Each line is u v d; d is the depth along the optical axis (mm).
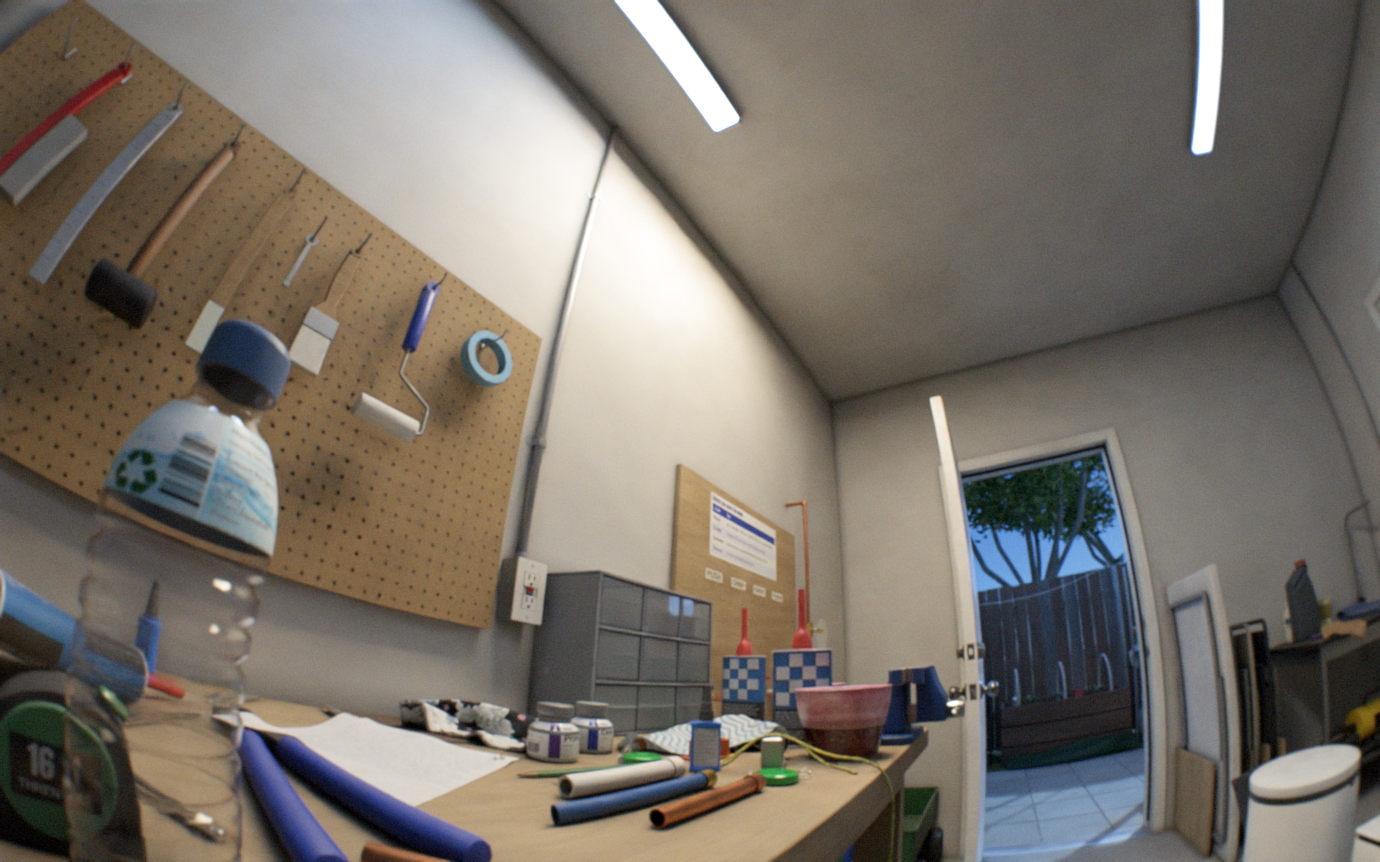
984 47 1155
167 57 364
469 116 994
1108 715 3064
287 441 563
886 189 1752
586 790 371
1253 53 727
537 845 241
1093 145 1366
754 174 1748
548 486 1033
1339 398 1248
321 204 640
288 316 584
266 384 129
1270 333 1679
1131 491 1989
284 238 581
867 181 1729
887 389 3038
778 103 1469
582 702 645
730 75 1384
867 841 719
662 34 1204
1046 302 2198
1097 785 2192
